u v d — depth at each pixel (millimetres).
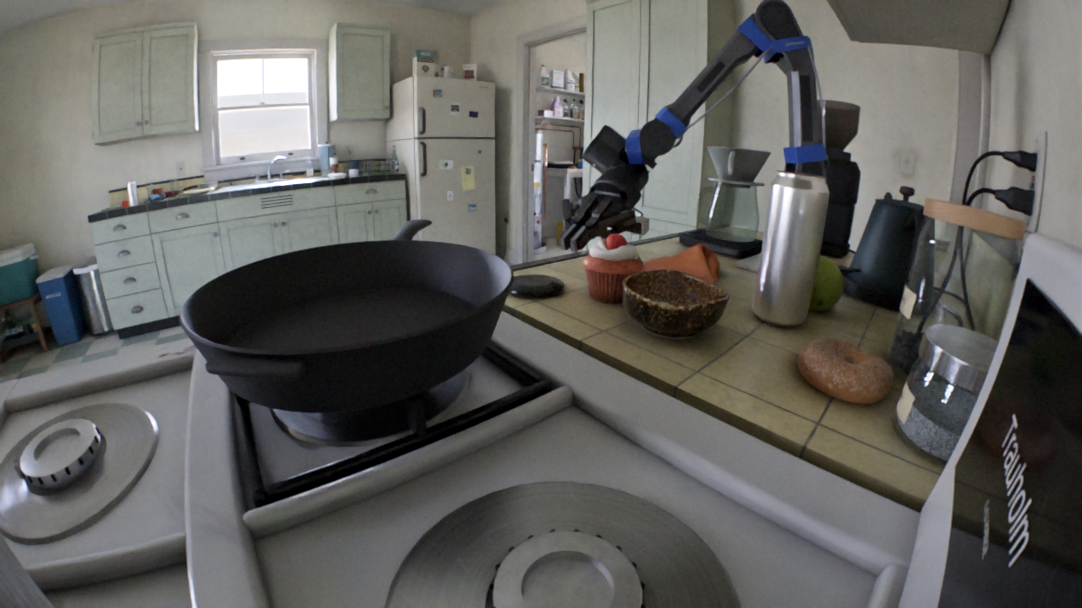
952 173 1169
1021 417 72
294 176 3109
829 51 1589
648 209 2294
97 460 184
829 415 258
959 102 1069
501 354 356
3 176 1464
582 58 4926
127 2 1830
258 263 343
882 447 216
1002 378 101
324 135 3268
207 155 2667
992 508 68
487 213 3672
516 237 3892
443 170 3285
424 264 418
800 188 364
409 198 3367
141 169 2342
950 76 1160
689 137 2003
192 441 212
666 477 231
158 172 2444
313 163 3274
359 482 206
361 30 2942
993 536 59
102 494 158
